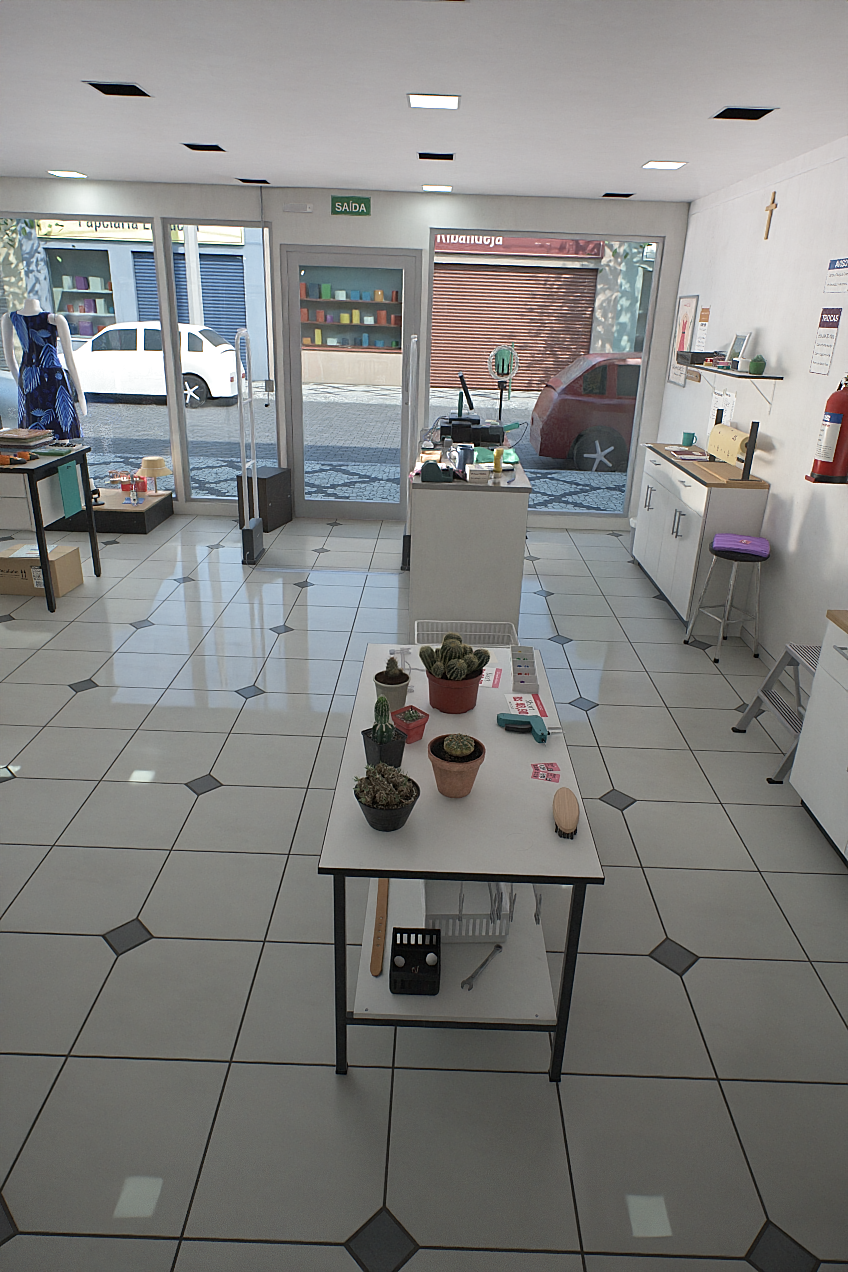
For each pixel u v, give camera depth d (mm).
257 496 5757
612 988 2198
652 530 5414
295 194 5948
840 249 3663
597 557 6102
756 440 4320
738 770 3286
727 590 4569
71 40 2708
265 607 4849
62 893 2470
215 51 2768
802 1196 1693
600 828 2881
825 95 3021
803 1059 2008
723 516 4405
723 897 2560
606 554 6187
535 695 2430
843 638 2685
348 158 4685
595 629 4703
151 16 2448
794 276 4133
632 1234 1611
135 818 2839
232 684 3859
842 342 3614
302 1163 1720
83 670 3945
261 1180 1684
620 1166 1739
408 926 2113
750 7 2200
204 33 2586
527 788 1955
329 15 2383
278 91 3260
